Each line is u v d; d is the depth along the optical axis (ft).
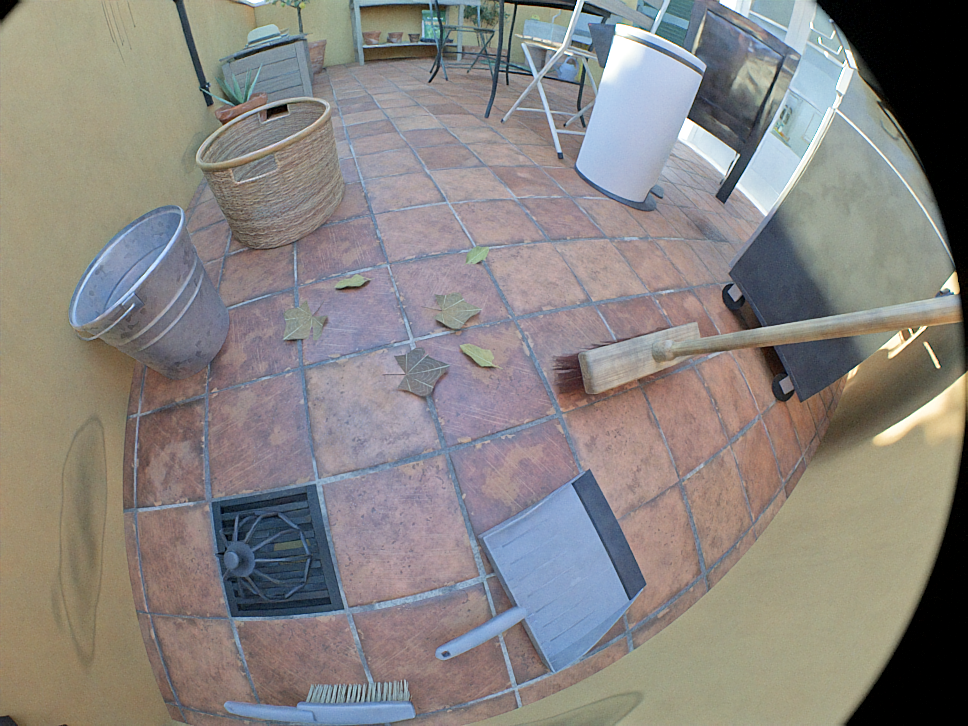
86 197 1.139
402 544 1.347
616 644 1.031
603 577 1.206
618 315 1.928
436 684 1.020
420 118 3.584
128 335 1.156
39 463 0.756
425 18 5.872
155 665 0.888
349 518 1.400
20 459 0.627
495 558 1.173
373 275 2.068
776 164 2.748
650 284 2.085
